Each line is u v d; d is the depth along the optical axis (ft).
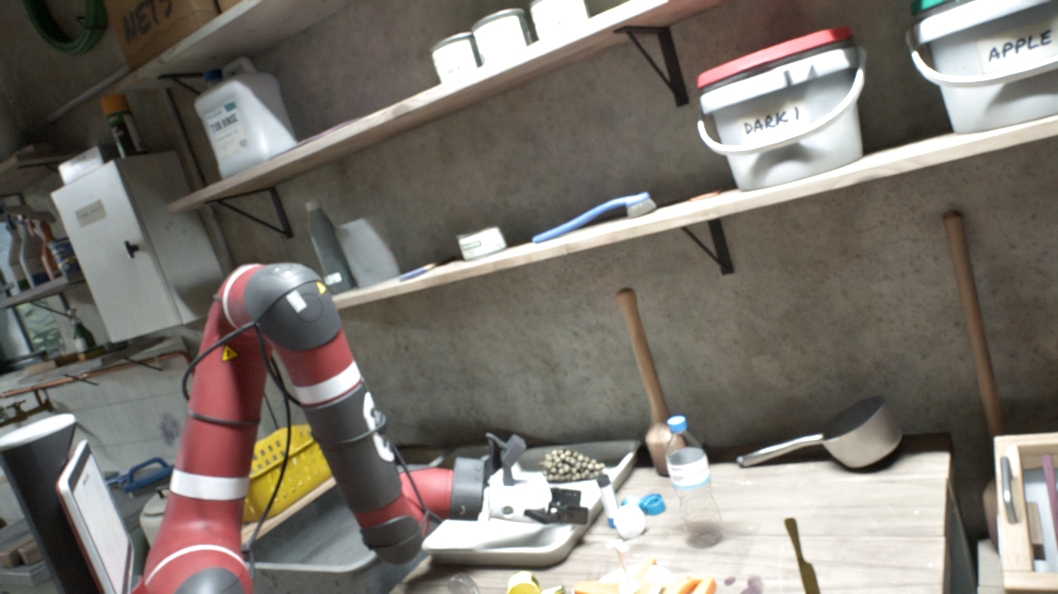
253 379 3.618
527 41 4.325
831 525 3.615
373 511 3.510
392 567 4.554
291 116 5.956
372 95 5.495
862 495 3.787
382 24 5.267
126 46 5.540
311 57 5.676
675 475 3.717
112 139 7.204
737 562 3.558
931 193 3.883
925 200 3.906
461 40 4.494
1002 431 3.872
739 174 3.721
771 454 4.342
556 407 5.501
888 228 4.033
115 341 7.107
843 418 4.275
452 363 5.881
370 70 5.437
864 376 4.328
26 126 7.873
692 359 4.840
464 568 4.339
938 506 3.496
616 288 4.963
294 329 3.163
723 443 4.908
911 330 4.128
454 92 4.215
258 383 3.648
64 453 2.714
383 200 5.739
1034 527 3.094
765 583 3.336
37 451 2.654
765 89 3.375
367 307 6.164
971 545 4.310
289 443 3.777
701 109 3.878
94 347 7.567
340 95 5.645
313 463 6.233
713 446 4.951
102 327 8.302
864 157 3.612
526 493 4.089
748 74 3.418
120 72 6.721
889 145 3.793
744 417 4.779
